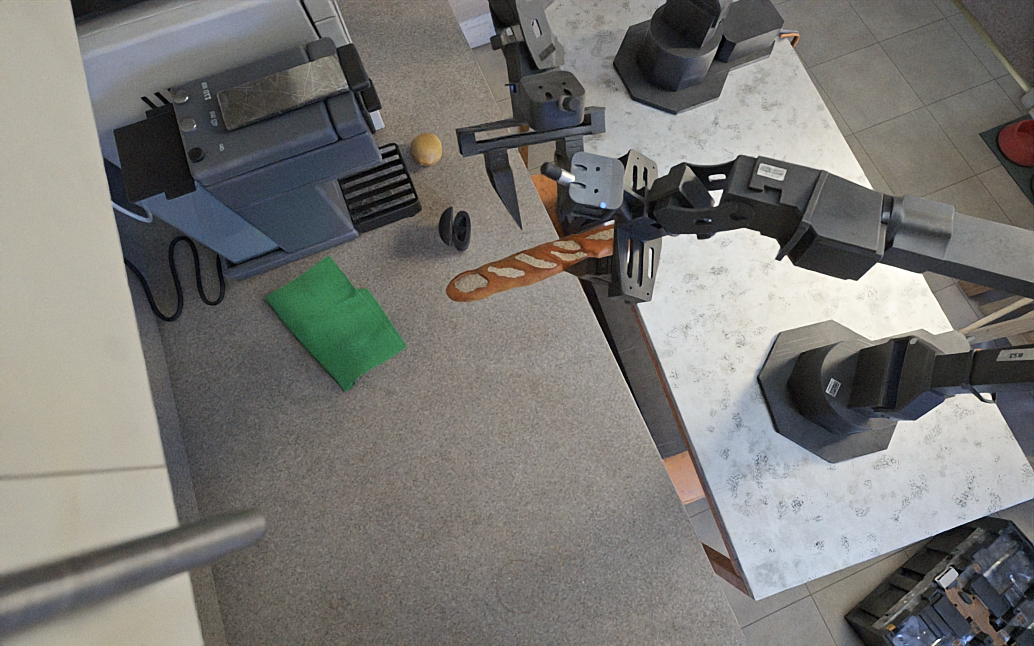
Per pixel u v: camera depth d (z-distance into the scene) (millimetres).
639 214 416
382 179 751
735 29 835
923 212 343
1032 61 1911
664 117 852
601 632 598
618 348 1289
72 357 160
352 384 677
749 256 782
